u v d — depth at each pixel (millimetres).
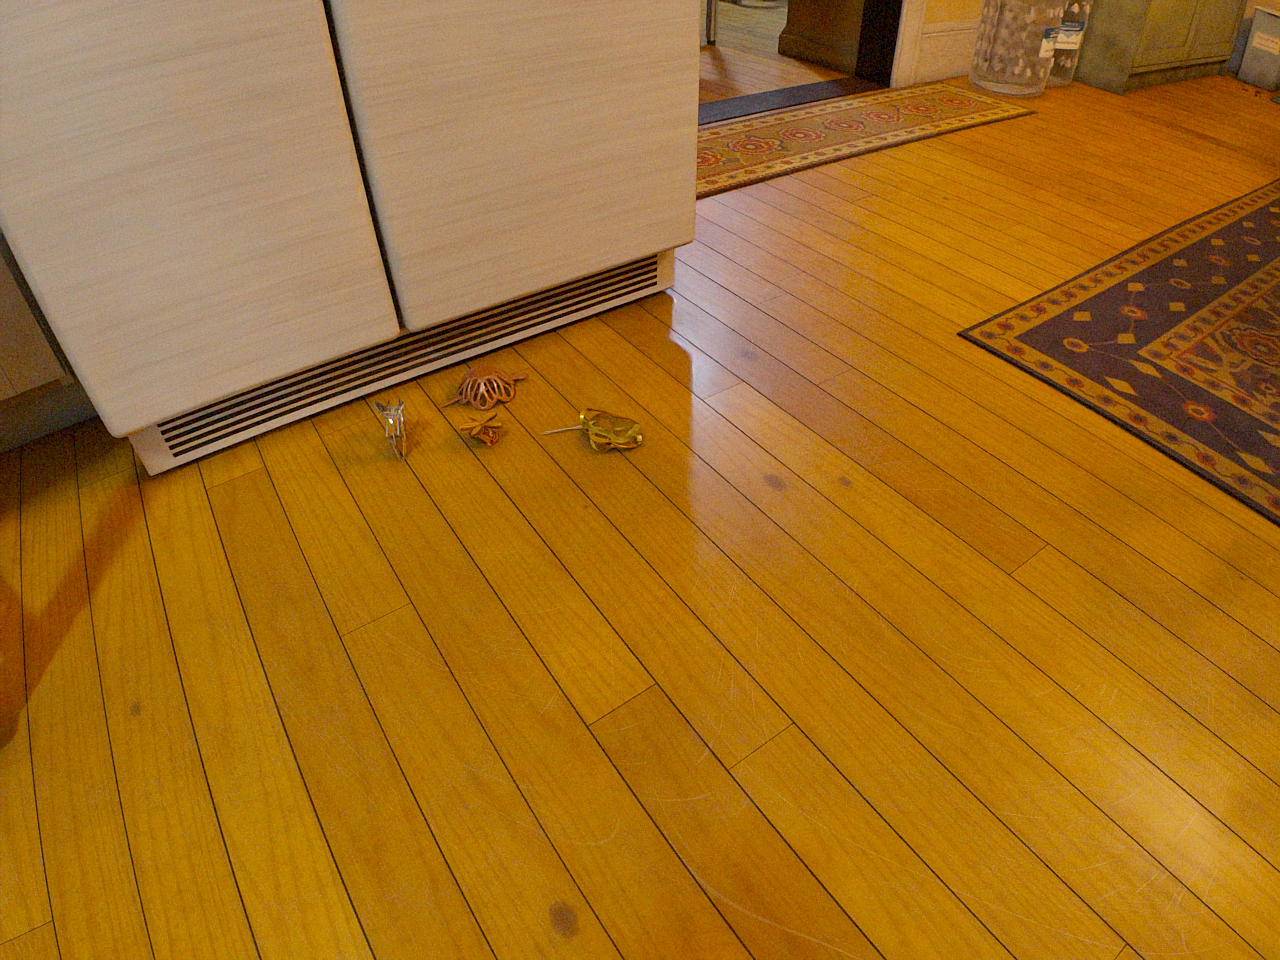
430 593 817
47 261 698
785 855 606
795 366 1150
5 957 507
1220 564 837
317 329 928
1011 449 998
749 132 2007
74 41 607
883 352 1179
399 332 1006
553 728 695
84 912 549
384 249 943
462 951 548
